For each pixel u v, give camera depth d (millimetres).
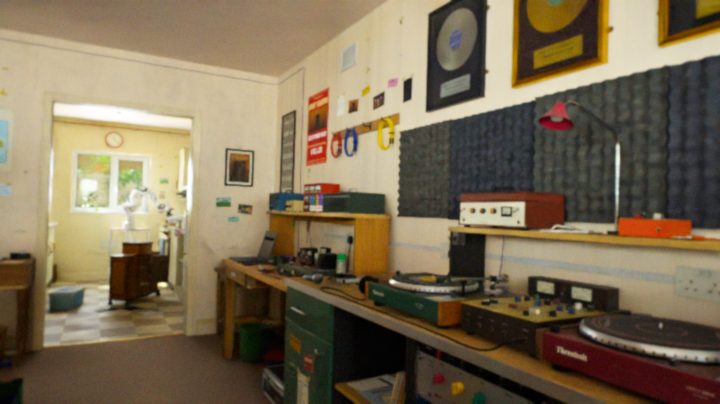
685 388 791
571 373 1016
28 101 3730
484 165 2138
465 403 1257
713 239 1201
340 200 2762
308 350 2094
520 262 1942
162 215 7878
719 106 1333
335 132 3506
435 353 1373
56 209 7144
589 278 1687
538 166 1880
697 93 1384
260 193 4656
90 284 6927
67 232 7212
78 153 7370
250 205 4605
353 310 1714
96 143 7408
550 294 1387
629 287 1560
